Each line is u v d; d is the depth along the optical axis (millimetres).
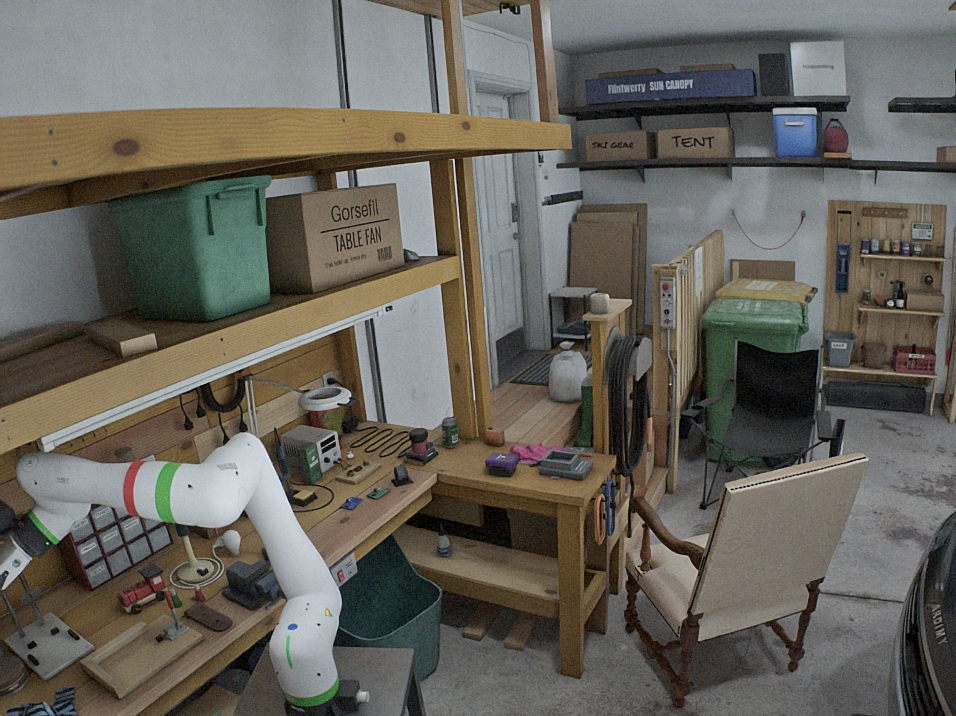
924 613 1529
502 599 2580
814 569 2066
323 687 1282
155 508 1139
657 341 3661
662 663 2345
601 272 5307
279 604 1756
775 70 4085
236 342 1591
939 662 1329
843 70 3899
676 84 4398
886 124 4226
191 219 1551
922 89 4003
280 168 2052
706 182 5105
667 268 3506
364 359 3196
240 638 1666
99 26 1758
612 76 4904
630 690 2363
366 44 2973
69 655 1432
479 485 2394
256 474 1280
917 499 3370
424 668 2481
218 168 1360
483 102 4345
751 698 2202
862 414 4689
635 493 3581
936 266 4322
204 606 1679
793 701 2137
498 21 3869
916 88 4023
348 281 2064
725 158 4468
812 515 1901
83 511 1290
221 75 2246
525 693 2418
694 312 4045
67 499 1162
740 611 2115
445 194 2469
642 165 5272
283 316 1732
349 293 1970
